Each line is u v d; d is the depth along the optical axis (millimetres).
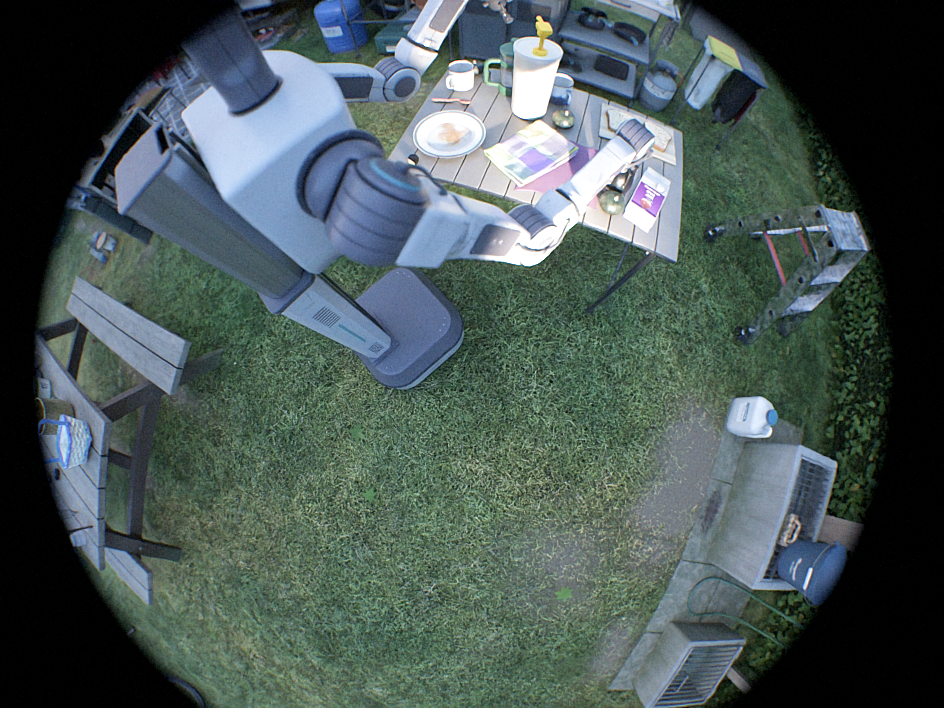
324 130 264
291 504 1387
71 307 1129
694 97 1360
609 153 487
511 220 463
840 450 1090
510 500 1367
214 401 1464
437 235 348
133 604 1288
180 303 1546
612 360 1431
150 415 1103
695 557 1280
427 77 1698
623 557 1309
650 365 1422
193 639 1265
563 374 1430
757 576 893
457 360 1451
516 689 1217
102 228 1711
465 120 822
